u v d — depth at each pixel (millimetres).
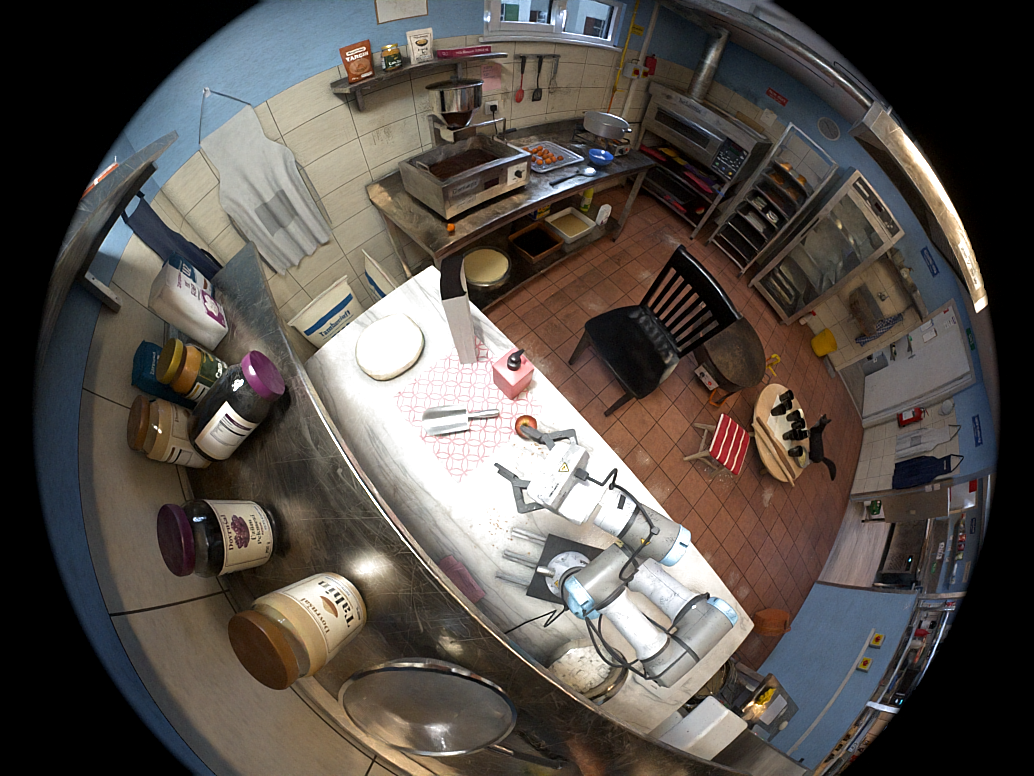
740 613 672
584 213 1959
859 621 672
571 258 2057
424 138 973
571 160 1226
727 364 1426
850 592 969
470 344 737
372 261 1243
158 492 171
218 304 325
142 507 131
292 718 132
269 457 287
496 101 955
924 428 808
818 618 1118
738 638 644
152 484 165
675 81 1161
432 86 573
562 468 378
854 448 1829
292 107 422
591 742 210
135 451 149
